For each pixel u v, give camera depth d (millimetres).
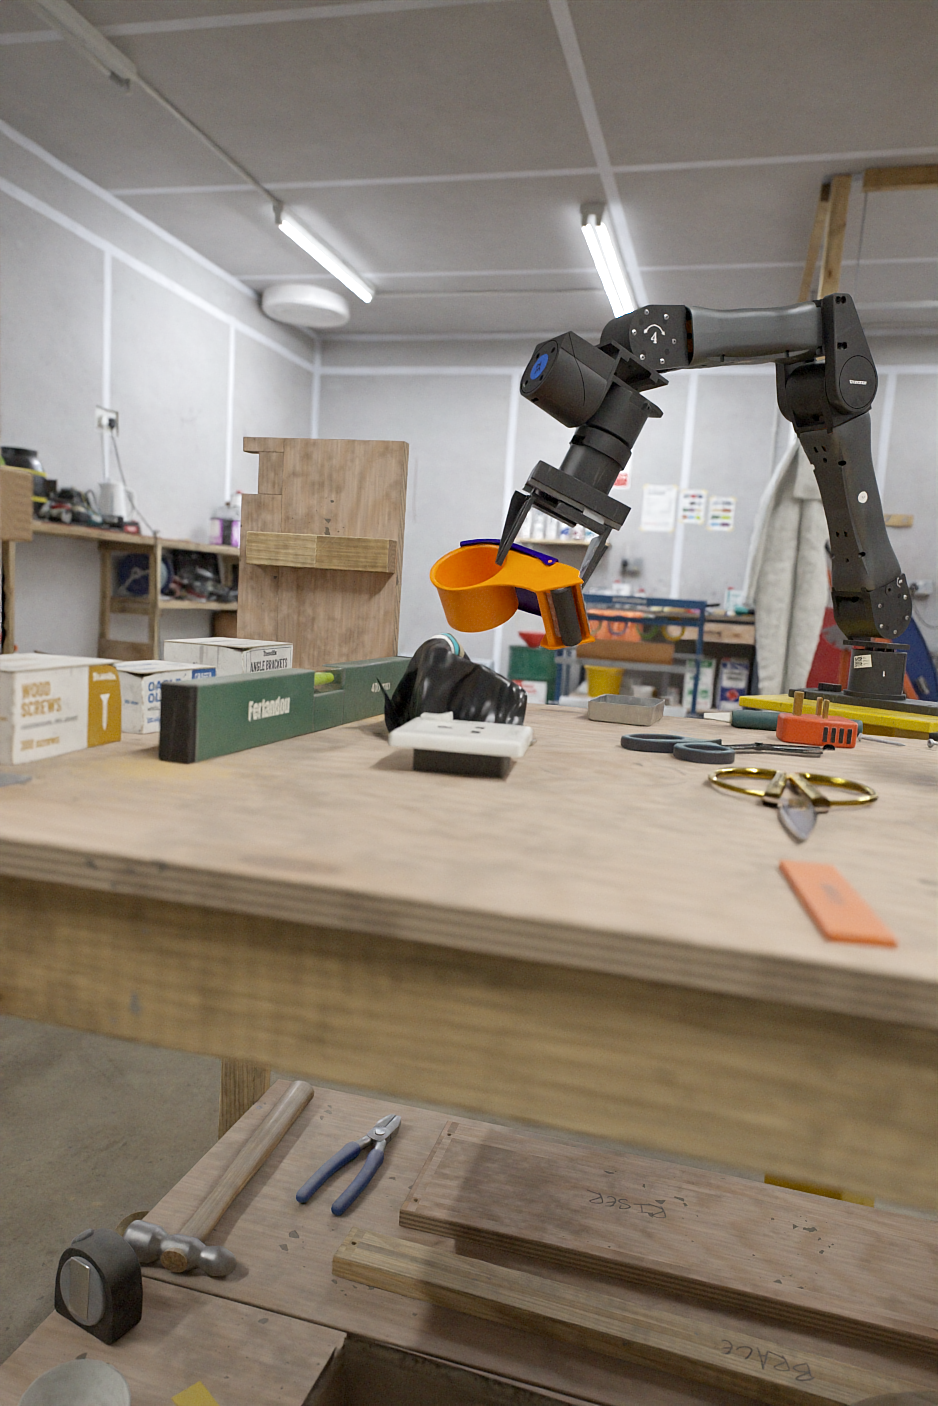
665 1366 787
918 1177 339
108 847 406
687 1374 782
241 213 4804
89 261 4579
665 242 4807
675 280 5347
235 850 414
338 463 1046
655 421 6405
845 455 1056
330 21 3143
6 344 4126
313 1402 628
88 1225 1365
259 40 3281
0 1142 1546
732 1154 355
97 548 4817
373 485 1038
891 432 6038
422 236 4937
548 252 5043
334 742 718
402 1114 1141
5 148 4035
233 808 490
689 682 5917
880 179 3900
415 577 6952
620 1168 1032
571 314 6090
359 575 1052
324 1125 1107
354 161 4135
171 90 3657
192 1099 1703
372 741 734
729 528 6345
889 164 3868
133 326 4936
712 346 953
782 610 4068
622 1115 365
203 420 5636
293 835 445
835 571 1130
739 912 375
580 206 4417
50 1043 1872
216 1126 1624
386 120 3761
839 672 5469
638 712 936
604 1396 761
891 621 1119
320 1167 1007
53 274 4359
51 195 4307
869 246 4709
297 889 380
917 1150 338
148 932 413
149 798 500
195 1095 1717
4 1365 756
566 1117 371
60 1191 1435
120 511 4715
